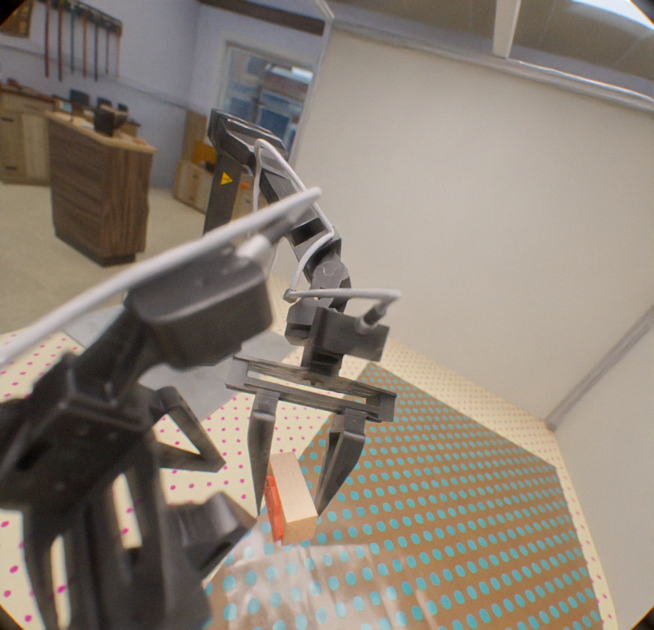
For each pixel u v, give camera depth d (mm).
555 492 666
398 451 613
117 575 97
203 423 517
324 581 382
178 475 431
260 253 131
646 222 702
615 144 688
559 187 750
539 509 608
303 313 286
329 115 928
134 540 354
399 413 716
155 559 95
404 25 3149
